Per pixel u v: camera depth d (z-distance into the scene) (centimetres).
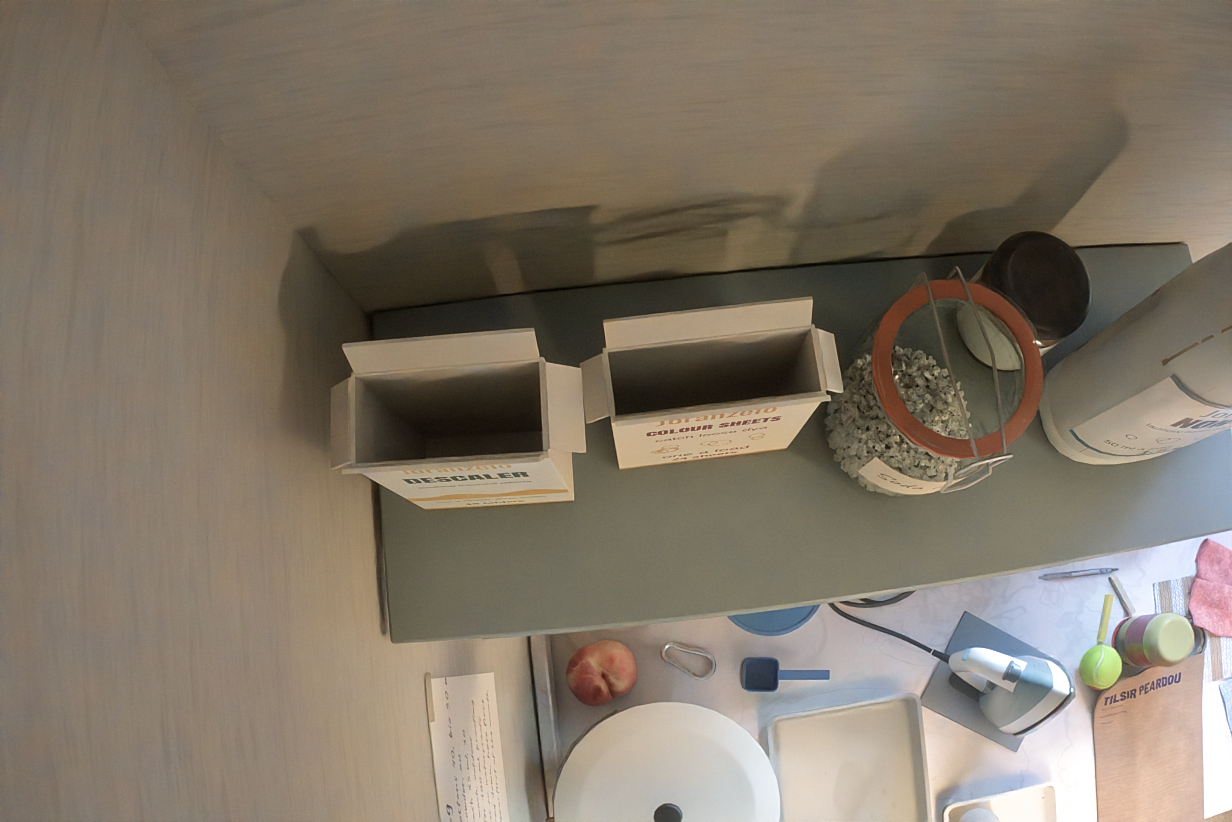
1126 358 44.3
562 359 58.5
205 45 30.4
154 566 28.5
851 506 56.1
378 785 49.6
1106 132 43.5
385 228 48.3
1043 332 49.9
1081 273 50.3
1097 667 121.7
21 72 21.4
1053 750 124.9
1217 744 123.5
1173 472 56.0
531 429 56.8
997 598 130.3
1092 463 55.3
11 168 21.2
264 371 41.1
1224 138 43.8
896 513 56.0
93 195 26.0
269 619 38.1
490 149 41.6
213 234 36.0
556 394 42.9
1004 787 124.0
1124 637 123.4
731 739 104.0
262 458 39.8
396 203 45.7
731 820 101.4
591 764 103.5
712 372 50.5
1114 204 52.9
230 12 28.9
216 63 31.6
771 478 56.6
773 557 55.6
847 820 123.7
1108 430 48.9
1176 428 44.5
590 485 56.8
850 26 34.3
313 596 44.2
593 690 121.5
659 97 38.8
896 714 126.9
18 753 18.9
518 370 44.1
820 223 53.6
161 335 30.8
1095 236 58.2
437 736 65.2
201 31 29.5
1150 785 121.5
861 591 55.0
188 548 31.3
